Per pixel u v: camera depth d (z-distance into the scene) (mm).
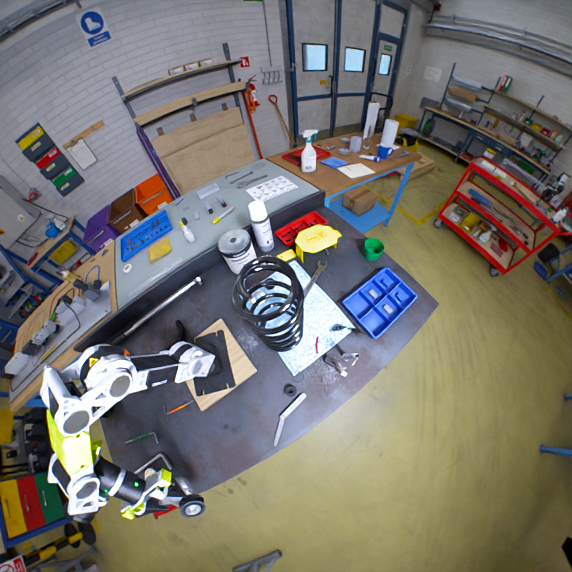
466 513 592
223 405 465
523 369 1014
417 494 770
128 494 179
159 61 1002
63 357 565
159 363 301
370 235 1883
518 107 1369
